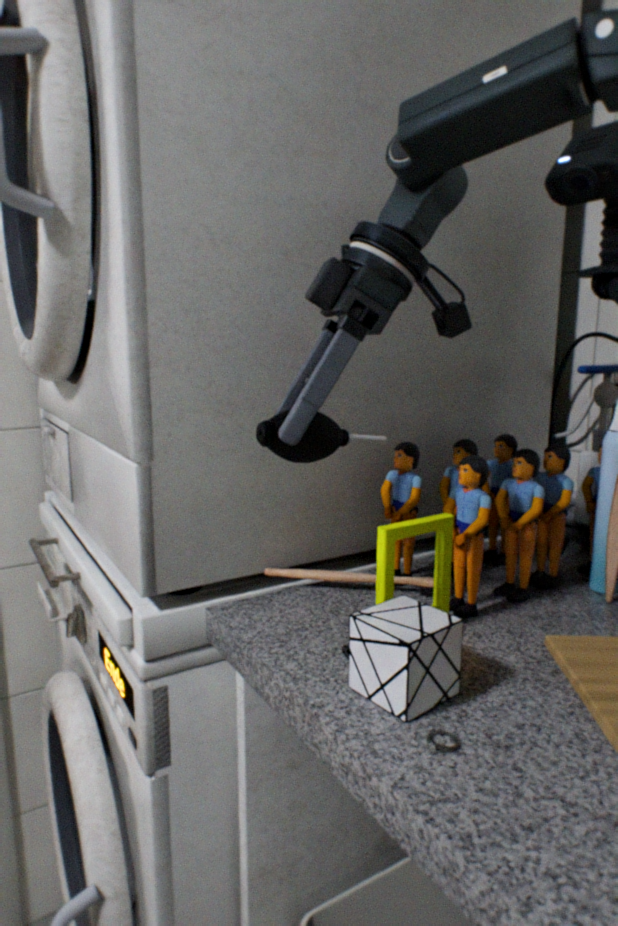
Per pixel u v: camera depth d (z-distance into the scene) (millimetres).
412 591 626
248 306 588
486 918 291
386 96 630
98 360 628
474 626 549
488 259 741
